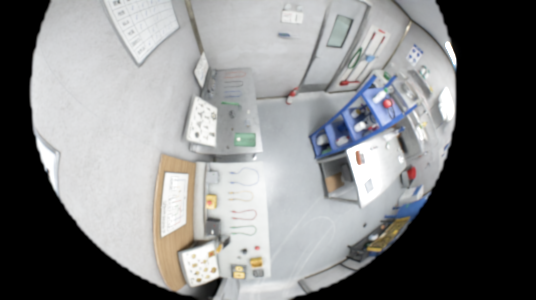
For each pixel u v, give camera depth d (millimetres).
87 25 131
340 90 2253
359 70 1705
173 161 581
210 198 639
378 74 1482
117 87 318
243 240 426
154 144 511
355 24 1060
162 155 502
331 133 1180
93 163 140
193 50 1179
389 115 479
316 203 968
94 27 165
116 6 232
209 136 932
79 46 121
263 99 2302
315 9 978
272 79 1904
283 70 1749
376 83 1546
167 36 679
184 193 573
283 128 1856
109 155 223
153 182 407
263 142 1723
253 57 1547
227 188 744
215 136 992
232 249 363
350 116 903
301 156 1497
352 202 517
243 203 654
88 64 173
